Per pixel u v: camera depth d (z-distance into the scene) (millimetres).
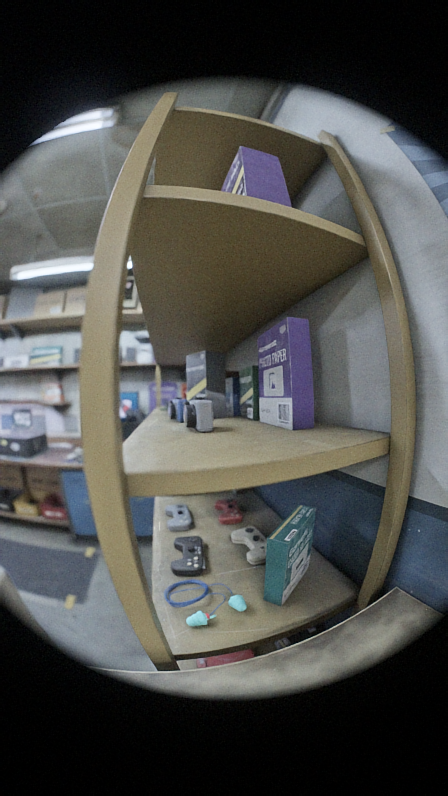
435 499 216
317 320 507
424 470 245
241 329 829
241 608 283
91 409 159
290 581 320
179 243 312
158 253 333
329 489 462
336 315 441
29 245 1223
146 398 2304
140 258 341
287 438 344
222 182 463
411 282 256
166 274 408
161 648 152
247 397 654
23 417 1887
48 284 1947
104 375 163
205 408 431
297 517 382
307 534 376
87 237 1394
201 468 213
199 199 221
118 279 167
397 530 255
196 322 729
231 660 319
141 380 2297
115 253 166
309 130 357
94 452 158
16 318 1652
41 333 1983
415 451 266
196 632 237
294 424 419
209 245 324
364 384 377
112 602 864
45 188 750
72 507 1449
